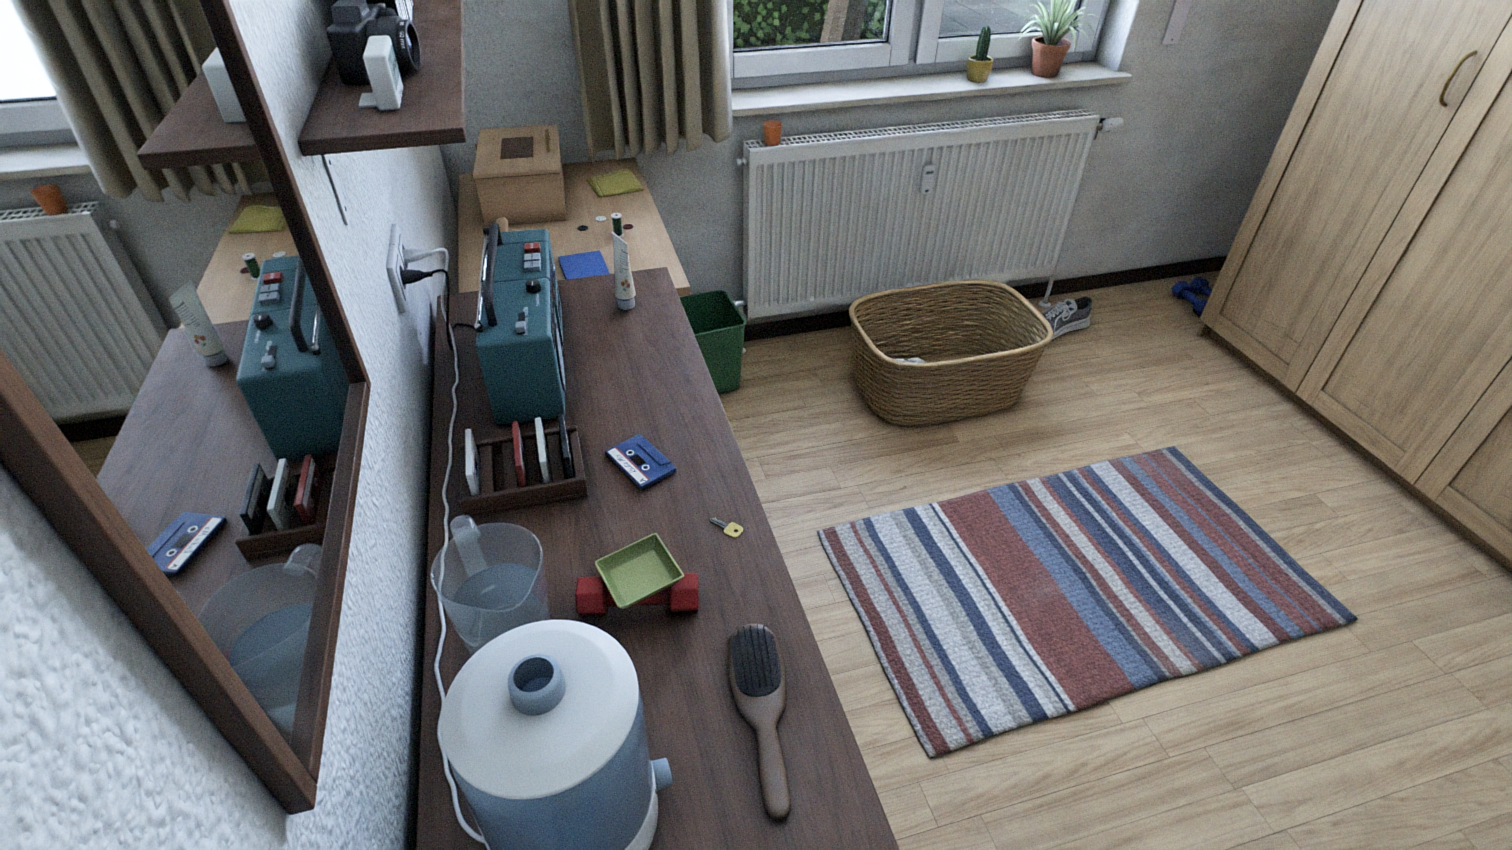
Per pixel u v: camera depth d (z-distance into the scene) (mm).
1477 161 2003
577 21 1945
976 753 1735
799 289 2745
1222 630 1976
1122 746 1751
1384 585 2100
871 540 2187
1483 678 1892
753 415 2603
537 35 2121
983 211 2756
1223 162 3030
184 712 443
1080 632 1970
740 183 2546
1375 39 2190
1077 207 2975
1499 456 2065
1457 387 2129
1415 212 2158
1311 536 2229
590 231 1986
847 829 808
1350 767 1721
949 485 2366
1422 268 2171
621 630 986
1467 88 1991
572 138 2314
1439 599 2068
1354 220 2330
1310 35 2780
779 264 2666
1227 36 2693
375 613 839
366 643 791
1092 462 2450
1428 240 2144
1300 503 2327
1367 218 2292
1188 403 2679
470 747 621
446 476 1182
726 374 2637
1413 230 2170
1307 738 1771
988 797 1662
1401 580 2114
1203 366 2842
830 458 2450
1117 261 3201
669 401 1331
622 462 1201
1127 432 2561
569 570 1057
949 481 2379
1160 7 2560
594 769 618
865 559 2136
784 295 2753
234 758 490
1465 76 1991
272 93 794
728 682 933
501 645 691
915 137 2503
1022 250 2914
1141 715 1808
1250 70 2804
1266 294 2659
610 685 662
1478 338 2067
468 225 2002
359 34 954
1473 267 2051
